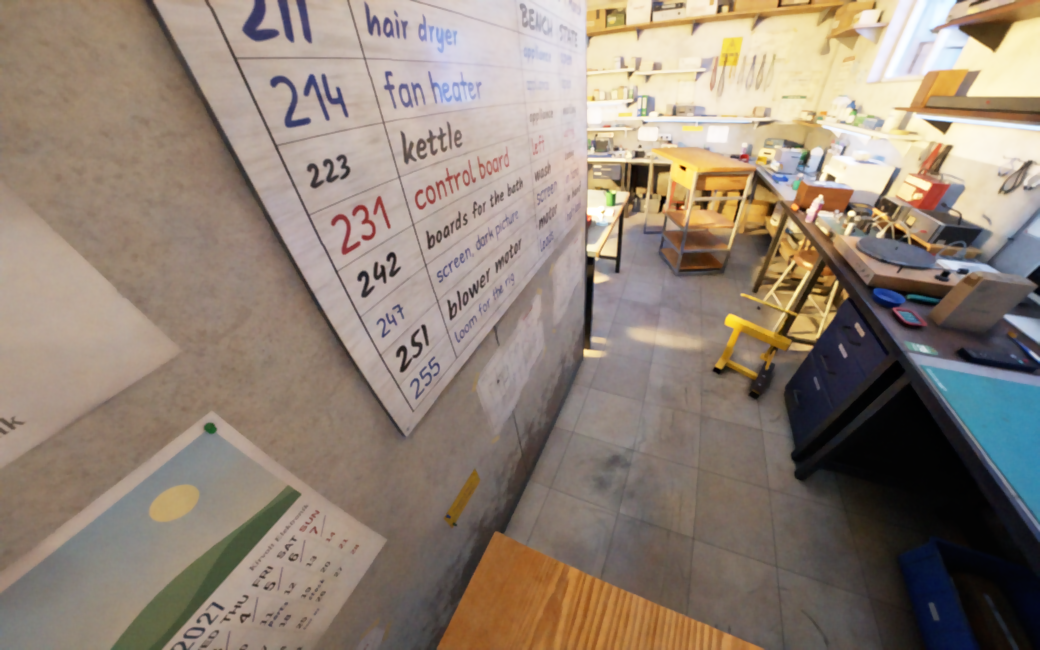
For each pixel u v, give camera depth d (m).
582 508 1.252
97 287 0.167
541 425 1.370
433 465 0.620
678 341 2.004
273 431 0.303
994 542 0.802
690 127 3.404
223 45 0.190
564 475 1.386
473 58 0.456
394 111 0.351
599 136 3.925
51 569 0.158
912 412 0.914
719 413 1.526
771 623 0.836
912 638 0.730
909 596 0.806
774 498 1.147
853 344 1.032
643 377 1.801
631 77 3.344
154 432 0.207
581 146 1.086
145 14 0.156
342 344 0.365
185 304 0.215
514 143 0.641
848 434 0.939
